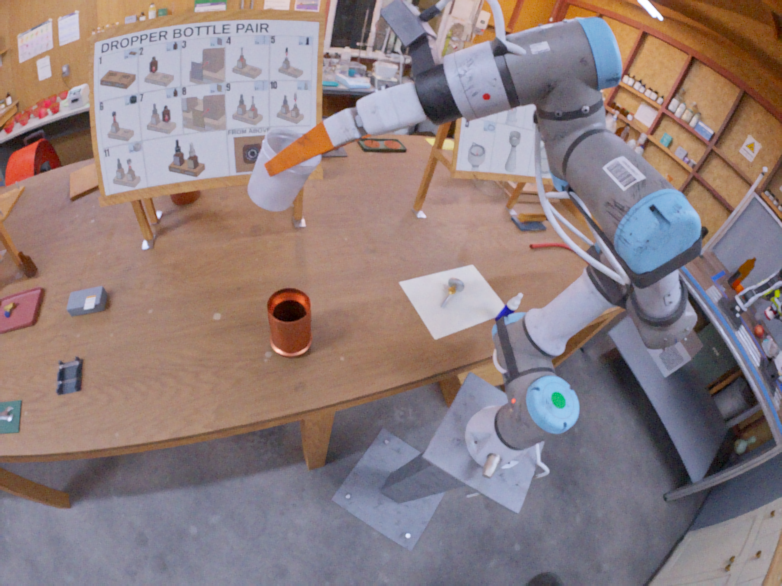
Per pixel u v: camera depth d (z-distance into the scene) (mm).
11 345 396
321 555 993
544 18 2728
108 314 523
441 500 1224
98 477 903
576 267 984
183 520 934
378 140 1238
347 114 222
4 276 473
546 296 847
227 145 506
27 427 328
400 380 594
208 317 583
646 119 2294
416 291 747
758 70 795
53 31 1052
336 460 1253
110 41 307
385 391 585
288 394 528
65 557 608
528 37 180
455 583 996
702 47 1425
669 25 1612
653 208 156
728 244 1497
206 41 393
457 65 210
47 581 471
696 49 1494
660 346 298
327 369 576
